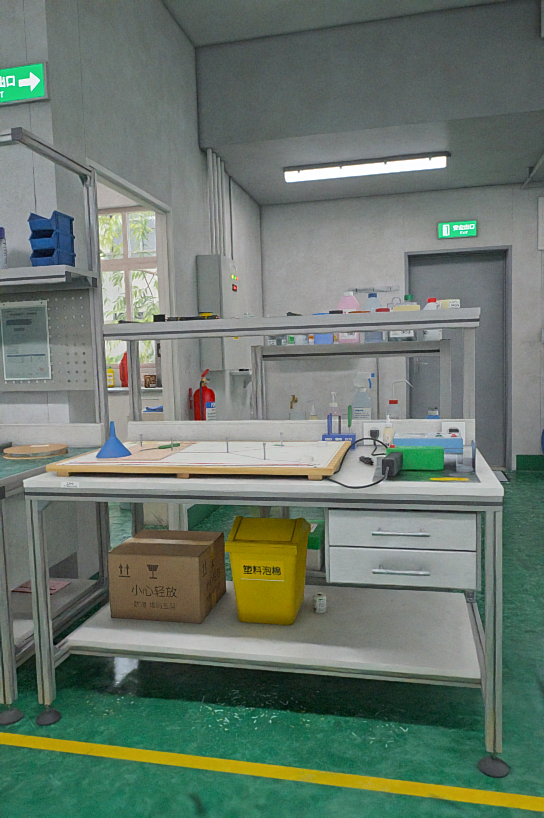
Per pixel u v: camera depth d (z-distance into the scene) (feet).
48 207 8.640
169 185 12.642
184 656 6.523
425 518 5.474
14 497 6.850
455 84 13.095
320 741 6.028
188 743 6.060
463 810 5.066
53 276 7.636
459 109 13.121
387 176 17.259
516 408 18.974
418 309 7.338
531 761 5.641
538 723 6.209
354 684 7.047
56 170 8.610
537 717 6.310
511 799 5.171
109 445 6.748
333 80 13.635
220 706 6.685
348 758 5.762
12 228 8.791
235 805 5.202
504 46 12.823
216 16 12.987
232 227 16.868
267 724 6.332
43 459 7.605
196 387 14.087
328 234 19.763
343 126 13.675
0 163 8.743
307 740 6.049
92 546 9.460
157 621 7.182
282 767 5.661
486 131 13.937
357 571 5.652
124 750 5.979
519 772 5.500
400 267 19.363
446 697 6.725
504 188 18.500
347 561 5.665
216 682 7.182
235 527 7.195
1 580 6.382
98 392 8.532
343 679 7.162
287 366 20.436
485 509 5.316
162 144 12.308
